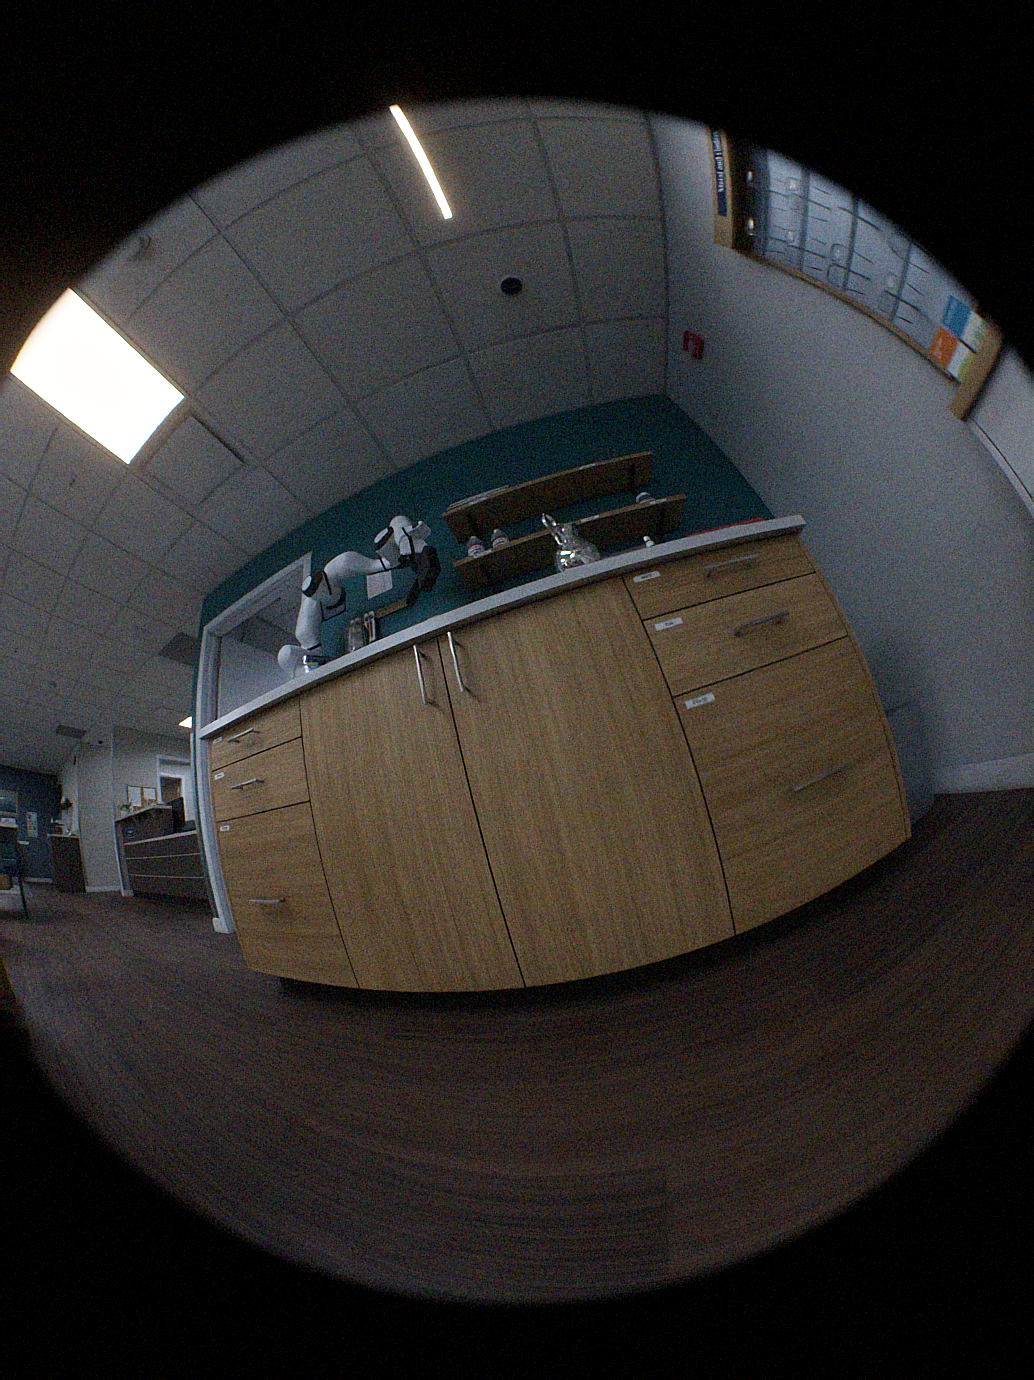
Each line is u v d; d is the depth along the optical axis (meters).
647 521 1.248
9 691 1.151
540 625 0.741
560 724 0.686
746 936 0.570
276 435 1.245
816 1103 0.121
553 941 0.594
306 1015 0.614
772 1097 0.172
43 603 0.997
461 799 0.696
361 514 1.765
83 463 0.600
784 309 0.457
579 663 0.705
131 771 3.105
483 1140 0.234
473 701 0.736
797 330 0.487
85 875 2.223
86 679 1.976
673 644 0.670
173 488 1.162
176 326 0.401
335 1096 0.312
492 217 0.478
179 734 4.030
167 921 1.492
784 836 0.539
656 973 0.597
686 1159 0.132
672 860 0.583
